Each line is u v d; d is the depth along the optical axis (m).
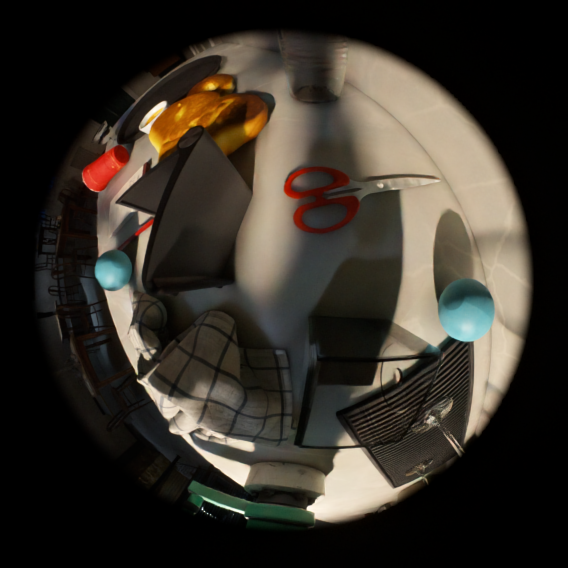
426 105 0.059
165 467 1.482
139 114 0.183
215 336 0.123
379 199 0.124
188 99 0.096
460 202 0.100
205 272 0.119
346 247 0.132
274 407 0.132
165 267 0.076
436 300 0.117
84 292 1.773
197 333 0.122
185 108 0.097
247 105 0.100
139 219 0.173
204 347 0.112
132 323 0.132
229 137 0.110
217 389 0.101
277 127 0.135
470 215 0.094
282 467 0.142
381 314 0.129
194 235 0.091
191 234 0.088
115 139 0.206
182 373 0.095
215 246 0.119
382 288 0.128
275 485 0.109
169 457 1.672
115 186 0.192
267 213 0.142
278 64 0.126
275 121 0.135
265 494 0.104
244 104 0.100
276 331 0.145
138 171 0.165
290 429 0.127
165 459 1.660
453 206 0.106
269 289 0.144
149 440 1.742
